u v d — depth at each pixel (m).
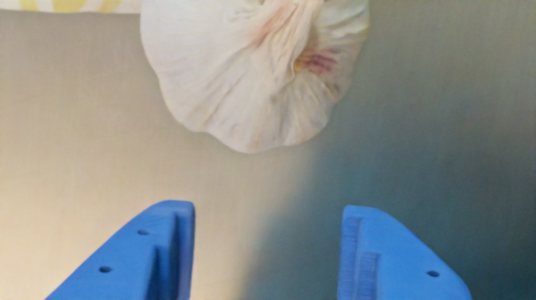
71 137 0.219
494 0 0.223
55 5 0.203
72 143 0.219
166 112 0.220
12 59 0.211
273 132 0.187
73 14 0.209
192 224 0.124
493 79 0.230
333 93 0.189
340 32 0.181
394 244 0.115
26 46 0.210
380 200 0.237
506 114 0.234
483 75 0.229
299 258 0.239
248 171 0.229
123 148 0.222
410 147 0.233
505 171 0.239
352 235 0.123
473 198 0.241
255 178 0.230
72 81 0.214
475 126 0.234
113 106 0.218
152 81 0.217
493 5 0.224
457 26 0.224
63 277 0.231
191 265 0.125
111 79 0.216
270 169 0.229
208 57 0.177
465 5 0.223
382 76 0.226
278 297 0.242
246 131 0.185
